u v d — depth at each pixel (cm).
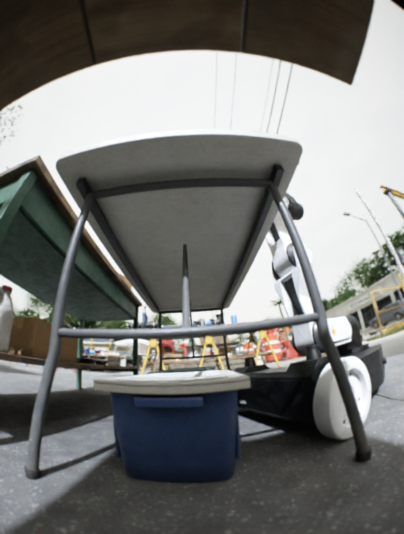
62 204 59.6
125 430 27.1
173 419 27.7
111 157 41.2
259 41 11.8
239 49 13.4
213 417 27.5
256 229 68.3
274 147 40.7
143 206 58.8
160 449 25.6
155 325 312.8
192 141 39.8
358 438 17.7
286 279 77.7
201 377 32.4
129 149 40.0
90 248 87.1
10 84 10.6
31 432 19.4
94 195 47.0
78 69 13.4
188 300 39.6
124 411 28.5
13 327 58.1
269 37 10.9
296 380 39.3
